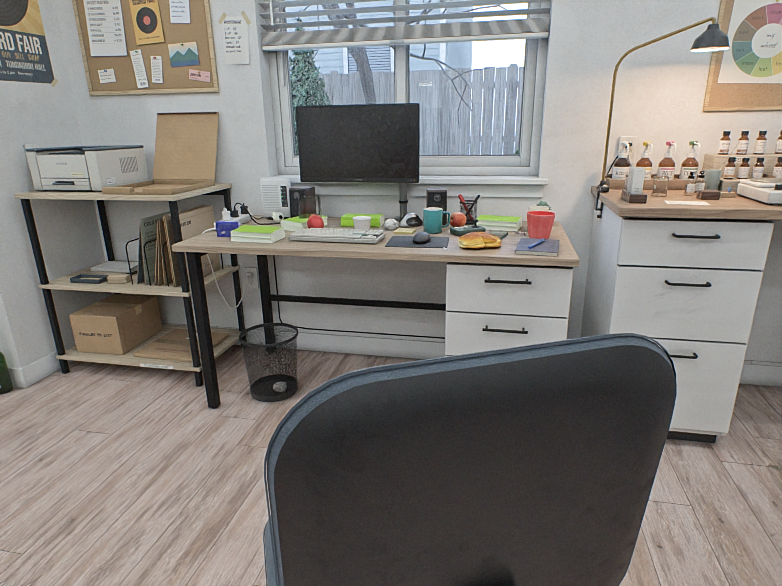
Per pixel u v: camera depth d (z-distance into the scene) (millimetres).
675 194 1957
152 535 1559
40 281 2449
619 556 596
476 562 519
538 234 1970
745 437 1991
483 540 508
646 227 1713
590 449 499
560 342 474
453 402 437
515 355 460
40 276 2439
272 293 2776
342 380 424
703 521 1579
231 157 2583
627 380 484
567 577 575
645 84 2112
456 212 2193
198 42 2427
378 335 2722
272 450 431
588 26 2090
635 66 2100
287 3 2341
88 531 1579
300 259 2679
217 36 2411
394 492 450
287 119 2571
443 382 435
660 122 2144
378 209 2509
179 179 2539
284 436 424
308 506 438
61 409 2269
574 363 468
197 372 2424
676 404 1880
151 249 2420
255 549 1502
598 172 2253
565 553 555
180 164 2540
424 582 509
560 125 2226
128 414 2220
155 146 2569
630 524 578
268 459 435
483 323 1852
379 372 430
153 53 2489
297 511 439
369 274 2625
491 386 445
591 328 2187
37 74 2448
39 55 2453
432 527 480
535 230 1968
